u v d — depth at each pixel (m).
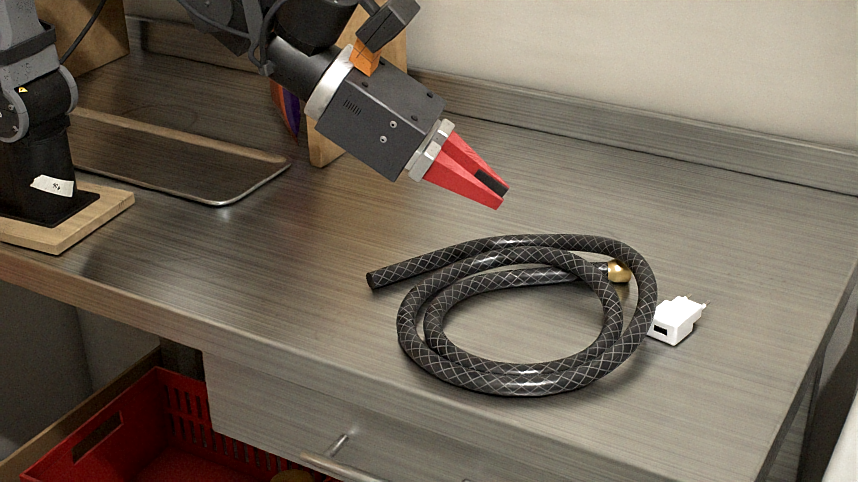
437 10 1.412
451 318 1.026
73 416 1.741
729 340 0.987
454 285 1.044
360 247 1.144
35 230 1.158
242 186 1.265
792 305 1.035
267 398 1.068
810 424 1.341
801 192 1.236
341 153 1.339
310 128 1.291
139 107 1.484
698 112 1.295
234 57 1.593
